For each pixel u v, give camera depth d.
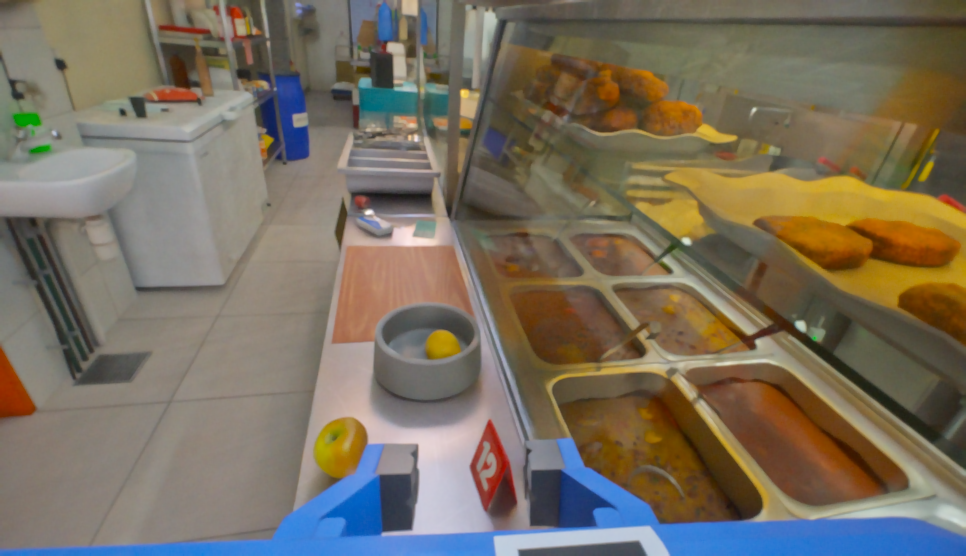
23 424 1.585
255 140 3.067
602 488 0.110
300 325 2.244
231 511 1.390
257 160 3.101
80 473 1.448
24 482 1.403
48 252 1.683
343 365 0.757
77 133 1.892
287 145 4.537
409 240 1.216
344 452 0.536
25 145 1.493
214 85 3.225
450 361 0.686
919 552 0.081
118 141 1.982
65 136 1.820
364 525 0.112
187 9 3.438
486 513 0.551
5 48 1.544
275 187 3.914
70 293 1.824
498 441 0.541
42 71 1.707
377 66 2.318
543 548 0.080
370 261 1.087
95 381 1.783
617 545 0.081
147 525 1.327
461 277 1.064
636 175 0.581
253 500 1.428
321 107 7.401
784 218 0.417
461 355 0.698
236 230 2.637
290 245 2.986
